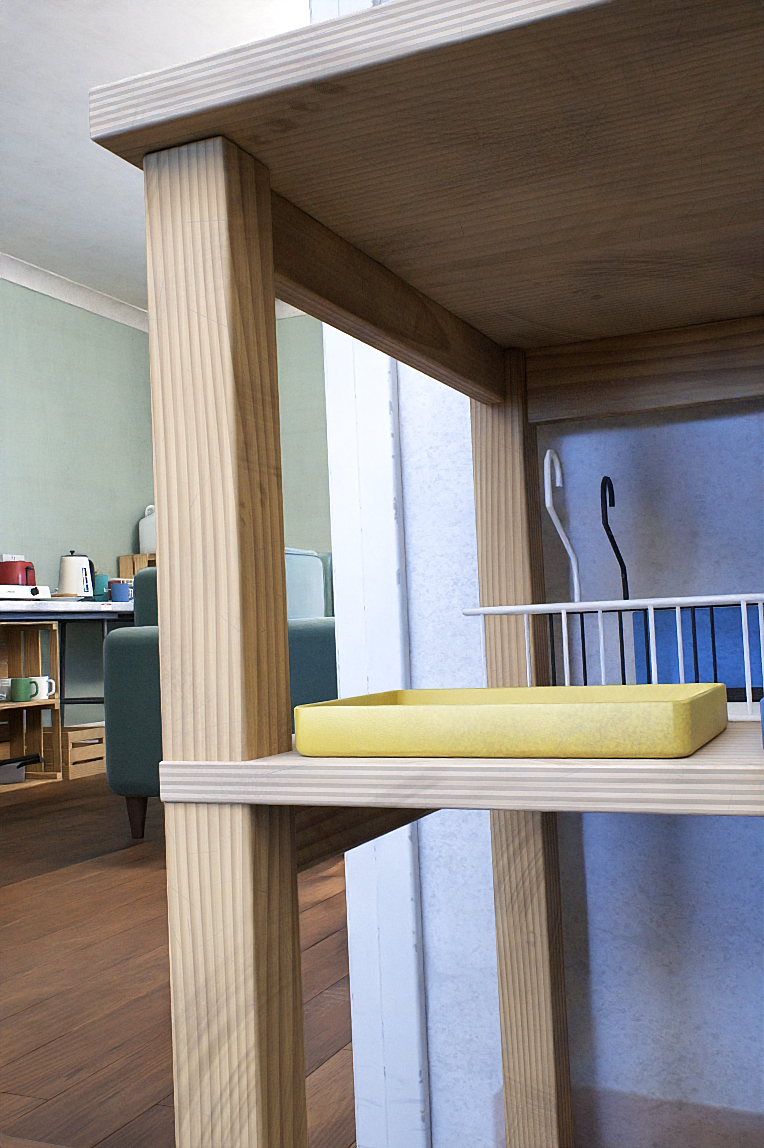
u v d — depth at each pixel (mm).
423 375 1012
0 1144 1259
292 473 6187
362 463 1016
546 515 962
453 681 992
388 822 645
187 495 501
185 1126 491
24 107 3853
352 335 682
